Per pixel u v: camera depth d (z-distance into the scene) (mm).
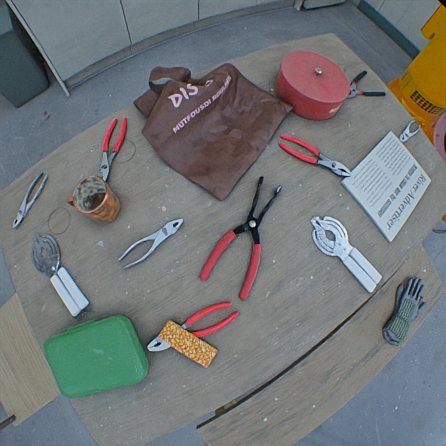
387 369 1213
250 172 640
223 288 575
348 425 1134
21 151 1439
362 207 631
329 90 612
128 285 568
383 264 600
